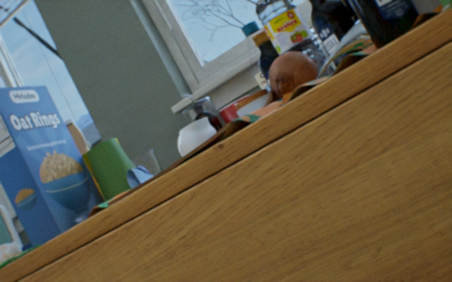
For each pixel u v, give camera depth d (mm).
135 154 2262
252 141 729
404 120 620
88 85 2298
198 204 739
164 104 2174
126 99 2237
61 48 2323
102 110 2290
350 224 664
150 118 2208
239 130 790
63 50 2321
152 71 2172
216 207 729
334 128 654
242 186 710
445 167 610
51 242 892
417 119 614
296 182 682
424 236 631
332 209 670
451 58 589
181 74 2205
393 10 679
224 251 735
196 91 2060
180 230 756
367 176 647
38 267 914
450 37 614
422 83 606
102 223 844
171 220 759
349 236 667
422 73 604
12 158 1070
